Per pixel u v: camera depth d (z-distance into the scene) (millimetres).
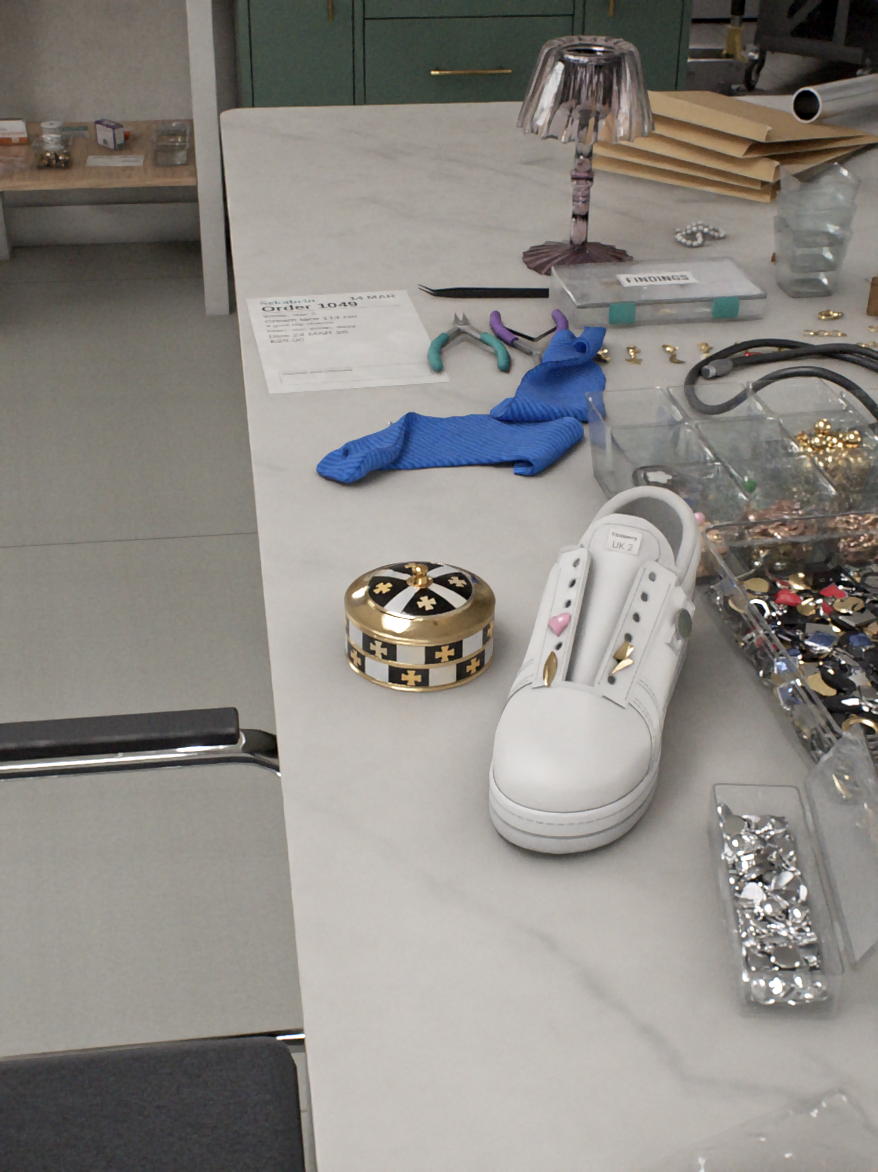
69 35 3599
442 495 1157
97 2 3572
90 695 2256
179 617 2432
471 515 1132
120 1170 1012
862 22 5455
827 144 1855
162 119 3721
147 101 3696
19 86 3640
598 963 759
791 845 815
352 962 757
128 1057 1091
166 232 3845
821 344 1371
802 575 1030
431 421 1246
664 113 1769
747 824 831
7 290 3574
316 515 1129
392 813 851
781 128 1840
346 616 958
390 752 897
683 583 899
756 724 924
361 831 838
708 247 1614
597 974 753
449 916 785
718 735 914
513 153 1883
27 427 2984
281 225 1654
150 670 2311
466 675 952
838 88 1952
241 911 1887
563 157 1872
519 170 1827
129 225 3824
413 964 757
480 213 1696
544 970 755
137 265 3720
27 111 3670
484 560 1078
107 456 2887
